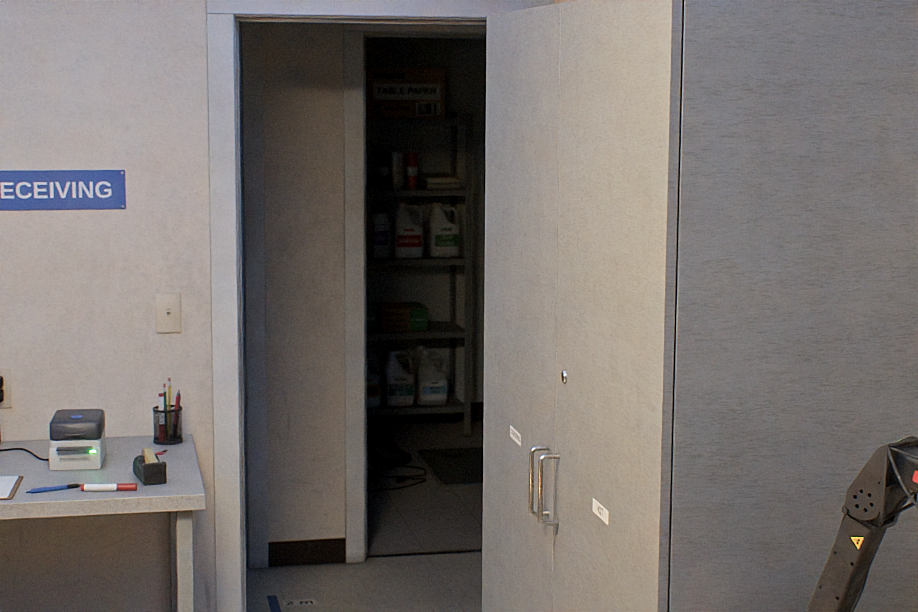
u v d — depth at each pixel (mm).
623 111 2564
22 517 3844
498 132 3404
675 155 2366
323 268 6057
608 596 2706
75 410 4298
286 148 5965
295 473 6143
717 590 2476
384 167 8214
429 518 6868
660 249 2404
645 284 2477
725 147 2379
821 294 2444
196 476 4102
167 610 4663
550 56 2984
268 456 6112
